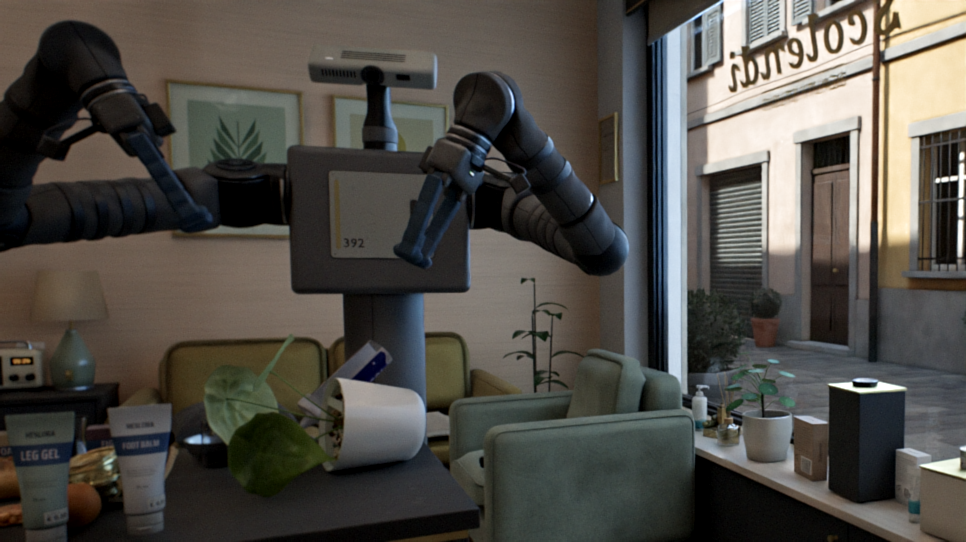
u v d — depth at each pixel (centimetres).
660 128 390.1
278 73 350.7
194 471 113.4
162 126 109.3
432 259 159.6
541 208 155.2
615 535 266.7
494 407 304.6
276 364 331.4
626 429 266.7
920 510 193.6
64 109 109.3
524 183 120.1
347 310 160.2
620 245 142.3
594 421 263.3
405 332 161.9
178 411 315.9
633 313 398.6
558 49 408.5
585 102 416.7
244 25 343.7
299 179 149.4
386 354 137.9
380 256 155.6
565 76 411.0
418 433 116.3
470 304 395.0
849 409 219.0
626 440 266.5
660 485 273.7
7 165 111.3
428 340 363.0
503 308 402.7
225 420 108.0
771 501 246.5
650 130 392.3
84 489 87.8
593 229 135.6
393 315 160.1
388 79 154.8
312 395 130.7
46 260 316.8
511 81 121.2
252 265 350.2
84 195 127.6
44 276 299.8
